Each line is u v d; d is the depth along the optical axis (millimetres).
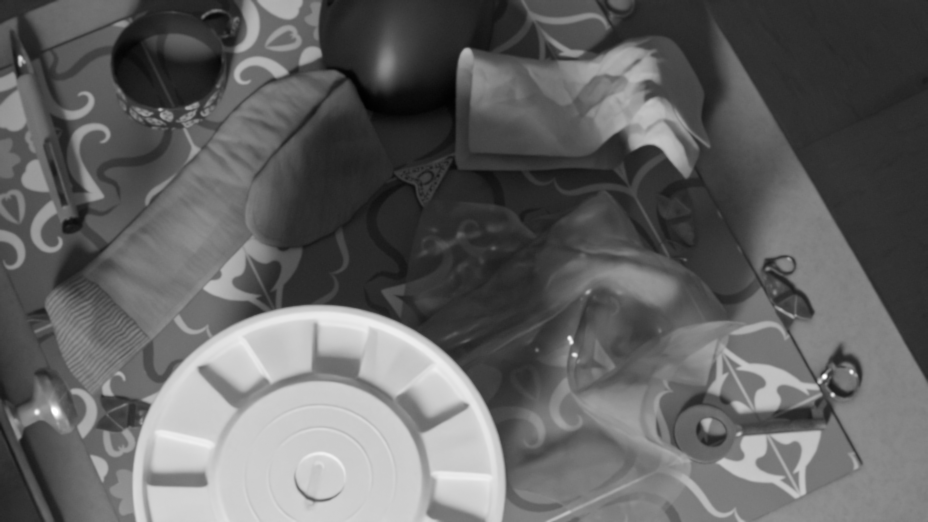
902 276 2086
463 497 909
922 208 2111
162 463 905
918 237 2100
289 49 1094
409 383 918
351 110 1062
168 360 1038
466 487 910
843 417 1053
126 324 1034
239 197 1064
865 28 2171
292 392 908
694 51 1111
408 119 1086
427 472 904
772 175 1092
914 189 2117
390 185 1074
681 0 1120
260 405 906
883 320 1071
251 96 1083
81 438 1025
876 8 2180
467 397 918
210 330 1044
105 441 1024
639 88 1052
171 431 905
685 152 1058
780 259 1077
